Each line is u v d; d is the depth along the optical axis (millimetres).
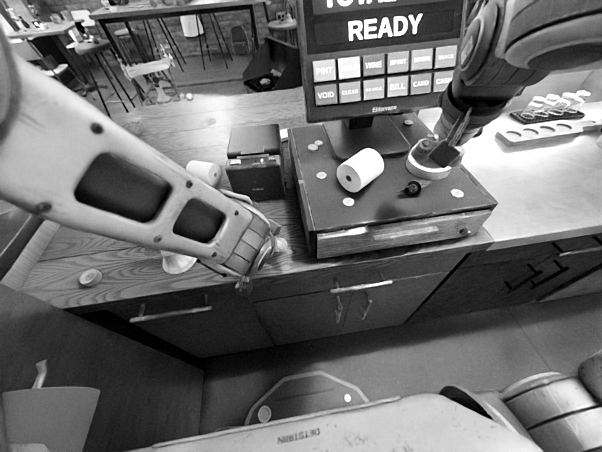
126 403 667
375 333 1256
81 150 121
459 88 266
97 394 407
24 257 630
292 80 2124
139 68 1835
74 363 535
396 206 518
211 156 862
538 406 201
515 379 1101
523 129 836
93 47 2266
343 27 465
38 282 572
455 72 273
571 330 1216
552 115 895
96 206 148
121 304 550
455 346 1198
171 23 3937
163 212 172
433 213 503
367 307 774
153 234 170
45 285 566
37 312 475
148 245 175
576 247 753
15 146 102
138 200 162
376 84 501
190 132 976
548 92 897
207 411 1087
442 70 509
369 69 490
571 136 814
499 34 201
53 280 573
